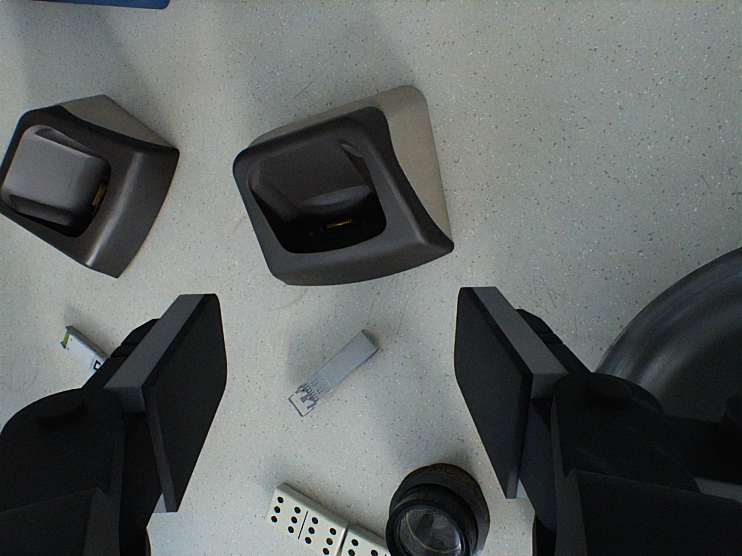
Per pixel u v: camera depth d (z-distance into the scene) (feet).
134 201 0.995
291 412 0.945
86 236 0.993
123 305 1.100
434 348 0.834
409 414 0.855
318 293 0.912
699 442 0.192
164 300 1.053
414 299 0.843
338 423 0.908
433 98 0.816
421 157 0.766
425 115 0.801
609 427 0.175
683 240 0.690
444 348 0.827
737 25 0.655
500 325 0.264
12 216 0.959
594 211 0.732
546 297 0.763
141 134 1.000
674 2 0.681
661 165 0.696
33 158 0.938
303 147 0.688
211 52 0.982
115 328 1.112
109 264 1.049
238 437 0.994
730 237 0.669
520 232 0.773
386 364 0.867
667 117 0.690
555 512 0.203
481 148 0.790
